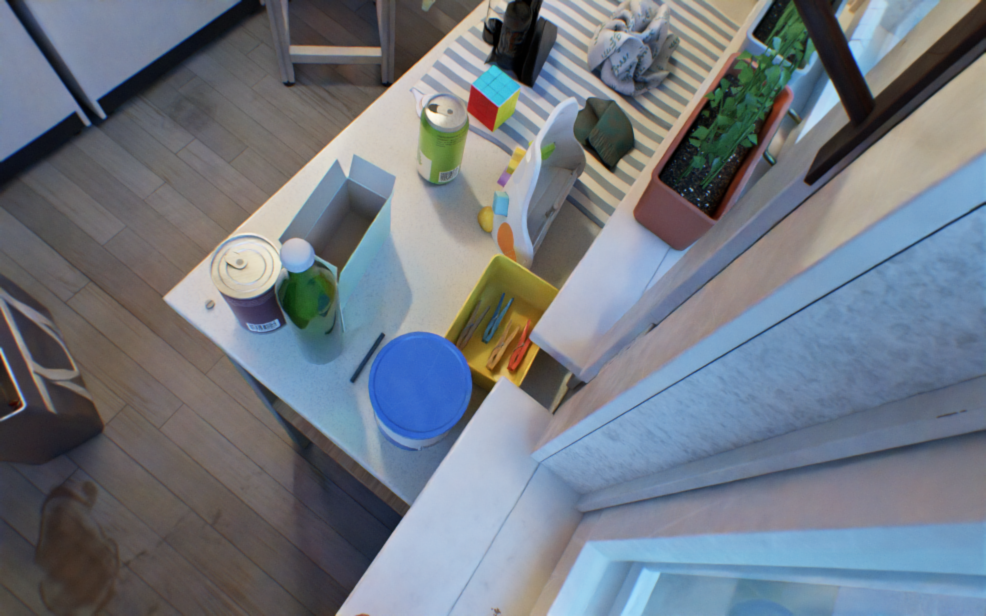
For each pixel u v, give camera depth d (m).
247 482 1.446
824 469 0.255
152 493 1.396
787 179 0.305
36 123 1.545
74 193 1.637
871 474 0.226
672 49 1.011
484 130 0.870
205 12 1.786
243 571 1.372
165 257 1.619
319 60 1.836
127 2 1.551
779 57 0.752
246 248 0.617
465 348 0.733
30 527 1.325
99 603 1.296
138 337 1.525
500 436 0.579
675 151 0.739
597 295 0.662
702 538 0.323
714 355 0.267
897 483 0.210
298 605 1.368
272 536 1.412
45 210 1.603
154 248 1.622
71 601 1.287
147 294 1.571
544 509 0.560
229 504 1.419
